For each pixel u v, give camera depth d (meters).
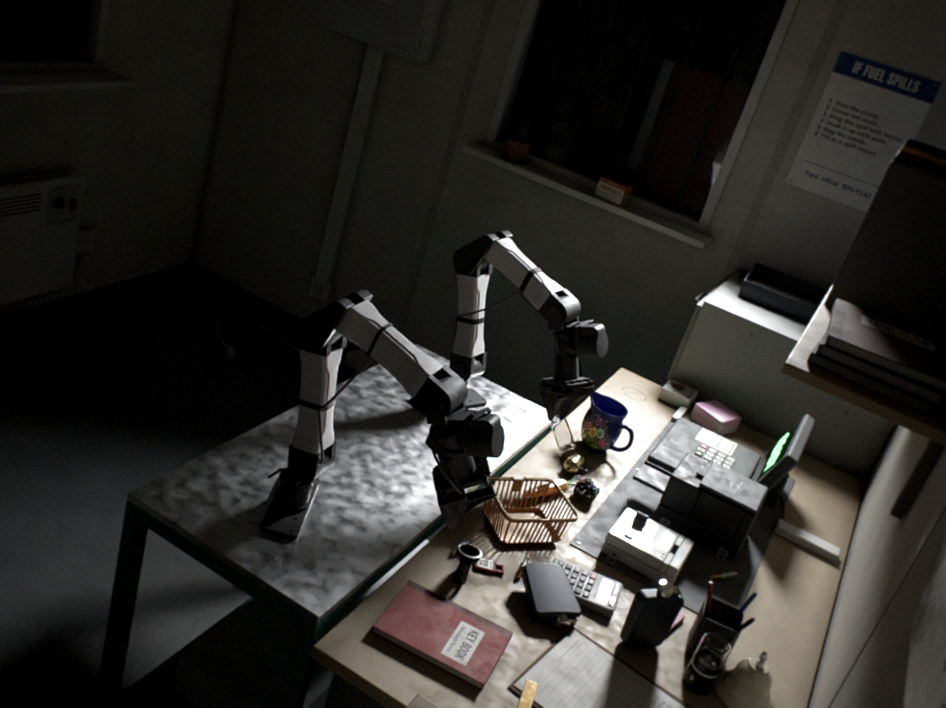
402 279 3.831
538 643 1.729
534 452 2.335
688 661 1.797
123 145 3.658
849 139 2.952
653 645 1.797
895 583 1.517
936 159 2.191
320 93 3.789
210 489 1.823
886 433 2.647
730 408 2.834
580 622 1.813
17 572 2.540
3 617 2.396
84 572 2.604
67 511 2.800
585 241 3.434
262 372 3.818
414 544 1.891
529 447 2.369
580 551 2.018
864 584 1.831
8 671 2.259
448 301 3.759
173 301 4.154
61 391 3.330
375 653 1.600
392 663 1.590
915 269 1.936
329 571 1.707
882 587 1.618
